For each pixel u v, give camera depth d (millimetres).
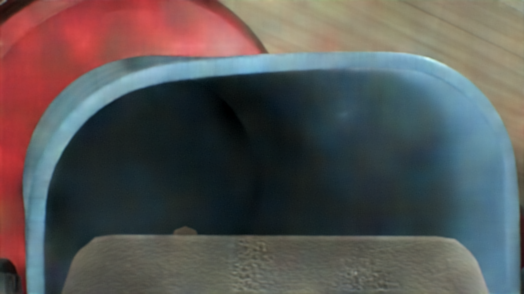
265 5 426
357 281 90
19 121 317
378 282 90
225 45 343
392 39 455
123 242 97
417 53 462
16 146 318
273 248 96
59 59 319
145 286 89
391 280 91
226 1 418
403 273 92
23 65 315
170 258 94
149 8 329
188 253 95
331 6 439
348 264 93
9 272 167
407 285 90
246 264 93
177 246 96
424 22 461
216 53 342
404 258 94
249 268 92
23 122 317
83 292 89
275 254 95
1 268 162
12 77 314
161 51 333
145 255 94
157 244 96
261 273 92
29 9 315
